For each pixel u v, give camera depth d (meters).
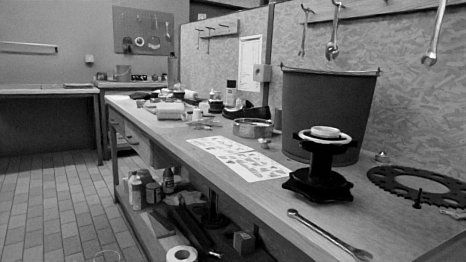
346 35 1.050
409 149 0.901
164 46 3.918
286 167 0.804
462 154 0.784
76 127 3.562
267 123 1.213
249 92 1.600
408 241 0.477
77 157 3.354
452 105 0.792
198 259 1.478
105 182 2.720
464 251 0.454
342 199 0.579
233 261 1.477
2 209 2.159
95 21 3.409
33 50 3.149
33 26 3.102
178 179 2.477
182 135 1.097
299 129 0.828
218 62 1.856
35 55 3.169
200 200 2.102
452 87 0.788
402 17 0.880
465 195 0.659
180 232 1.659
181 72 2.385
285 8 1.300
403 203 0.616
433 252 0.430
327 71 1.011
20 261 1.628
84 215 2.129
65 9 3.221
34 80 3.216
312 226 0.499
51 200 2.326
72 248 1.755
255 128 1.087
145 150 1.366
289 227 0.511
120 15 3.528
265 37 1.438
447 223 0.542
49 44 3.215
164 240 1.576
